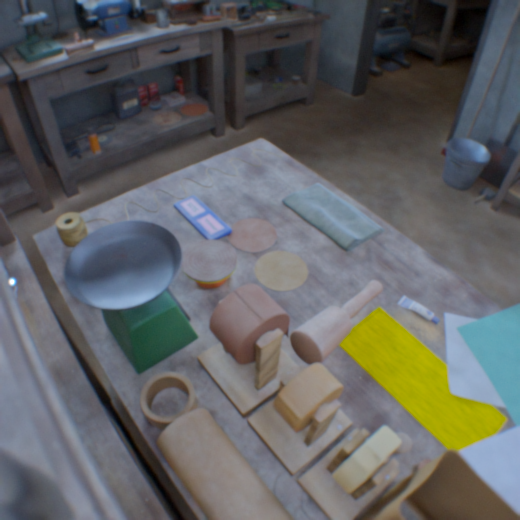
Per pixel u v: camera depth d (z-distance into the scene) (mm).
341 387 568
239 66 2569
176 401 707
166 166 2606
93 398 672
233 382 712
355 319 840
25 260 888
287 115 3134
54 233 993
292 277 912
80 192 2410
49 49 1826
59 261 928
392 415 696
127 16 2342
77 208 2305
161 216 1044
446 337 809
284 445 636
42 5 1986
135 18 2096
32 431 288
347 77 3379
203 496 525
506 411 694
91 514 194
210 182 1148
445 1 3665
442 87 3770
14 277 852
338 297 879
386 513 420
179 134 2626
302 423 552
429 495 519
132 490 572
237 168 1199
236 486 524
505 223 2332
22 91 2160
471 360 772
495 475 593
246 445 657
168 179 1155
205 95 3045
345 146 2840
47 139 2046
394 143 2908
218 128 2805
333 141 2880
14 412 297
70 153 2331
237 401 687
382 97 3474
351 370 759
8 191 2101
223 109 2723
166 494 1295
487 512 421
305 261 949
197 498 533
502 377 744
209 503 518
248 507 505
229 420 687
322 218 1019
